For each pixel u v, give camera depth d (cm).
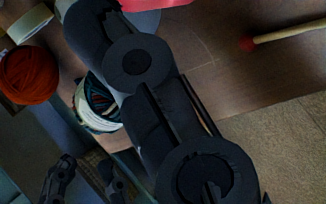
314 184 224.9
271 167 240.2
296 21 43.8
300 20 43.5
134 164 347.0
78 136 334.2
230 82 55.9
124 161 345.2
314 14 42.0
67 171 62.5
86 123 69.6
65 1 55.7
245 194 13.4
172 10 54.9
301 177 228.4
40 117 333.4
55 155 333.0
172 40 58.5
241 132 239.1
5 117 326.8
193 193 13.5
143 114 15.0
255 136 233.2
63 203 61.1
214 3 49.6
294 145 217.2
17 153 326.1
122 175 316.4
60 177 62.0
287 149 222.5
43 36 83.1
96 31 16.5
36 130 331.5
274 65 49.2
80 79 82.6
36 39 85.9
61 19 60.4
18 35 72.5
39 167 329.0
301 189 234.4
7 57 82.8
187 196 13.5
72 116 318.2
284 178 238.4
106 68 15.8
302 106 198.1
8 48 305.3
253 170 13.6
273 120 216.4
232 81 55.5
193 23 53.8
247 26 48.4
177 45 58.4
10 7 85.0
